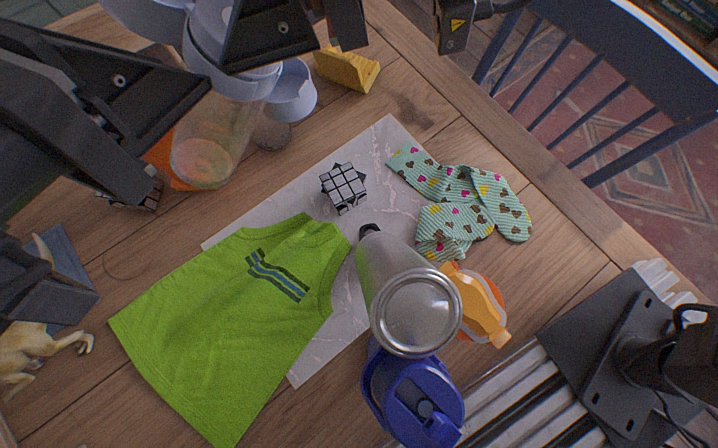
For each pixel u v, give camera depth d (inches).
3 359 13.88
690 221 50.11
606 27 19.36
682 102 18.32
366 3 24.80
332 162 20.68
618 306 16.33
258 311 17.78
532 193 20.14
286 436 16.19
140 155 7.23
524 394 15.33
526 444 14.72
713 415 42.42
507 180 20.41
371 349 13.85
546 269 18.73
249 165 20.66
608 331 15.97
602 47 20.26
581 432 15.18
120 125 5.81
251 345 17.28
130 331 17.48
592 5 19.10
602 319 16.14
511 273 18.65
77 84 5.20
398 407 8.14
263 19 6.86
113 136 6.52
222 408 16.43
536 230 19.43
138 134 7.03
